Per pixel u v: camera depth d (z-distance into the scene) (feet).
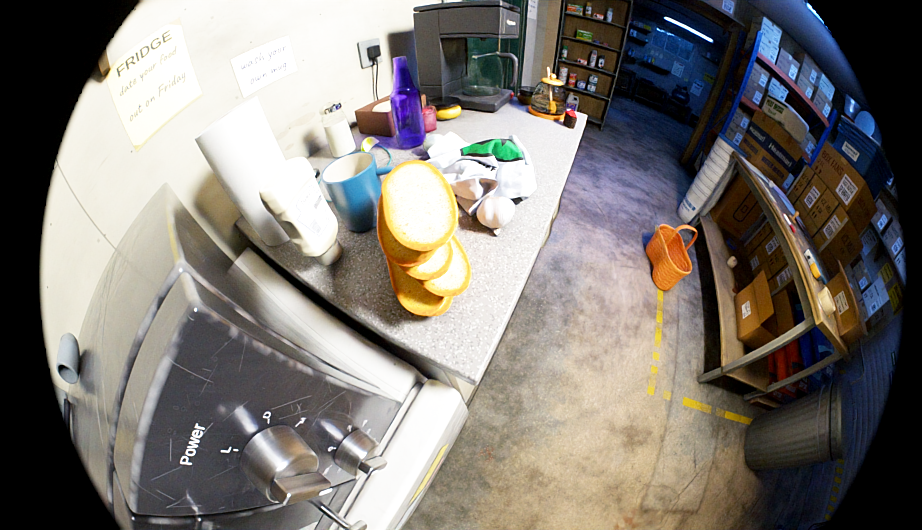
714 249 4.126
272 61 0.877
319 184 1.384
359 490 0.687
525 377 3.522
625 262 4.744
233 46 0.540
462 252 0.791
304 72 1.170
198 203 0.900
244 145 0.640
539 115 1.953
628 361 3.571
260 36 0.657
